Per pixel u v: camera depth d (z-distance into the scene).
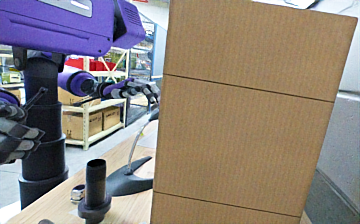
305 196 0.289
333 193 0.401
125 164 0.555
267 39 0.247
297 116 0.265
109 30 0.913
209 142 0.279
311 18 0.239
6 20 0.604
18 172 1.700
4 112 0.404
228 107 0.267
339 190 0.385
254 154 0.280
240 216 0.301
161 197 0.301
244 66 0.255
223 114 0.269
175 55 0.256
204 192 0.296
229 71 0.257
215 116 0.271
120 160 0.572
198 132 0.276
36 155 0.804
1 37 0.603
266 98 0.262
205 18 0.245
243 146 0.278
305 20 0.240
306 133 0.269
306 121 0.266
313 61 0.249
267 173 0.285
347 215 0.354
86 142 2.215
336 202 0.388
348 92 0.405
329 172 0.426
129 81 0.813
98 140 2.549
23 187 0.816
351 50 0.417
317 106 0.261
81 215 0.326
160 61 4.420
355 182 0.347
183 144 0.281
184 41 0.252
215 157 0.283
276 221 0.300
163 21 5.711
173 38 0.252
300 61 0.250
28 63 0.740
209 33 0.249
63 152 0.893
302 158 0.277
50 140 0.831
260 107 0.265
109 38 0.923
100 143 2.476
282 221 0.299
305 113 0.263
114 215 0.373
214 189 0.294
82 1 0.779
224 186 0.292
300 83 0.255
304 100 0.260
